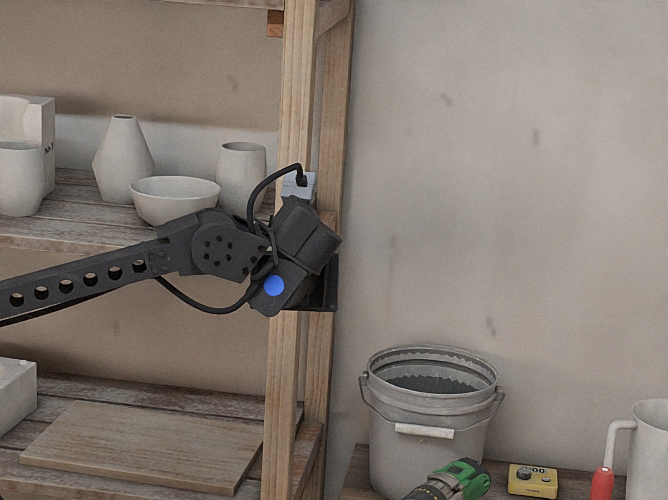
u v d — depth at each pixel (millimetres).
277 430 1799
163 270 1380
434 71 2046
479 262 2122
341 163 2065
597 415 2165
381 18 2036
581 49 2002
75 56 2130
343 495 2050
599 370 2143
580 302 2115
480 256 2119
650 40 1982
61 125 2167
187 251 1379
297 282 1397
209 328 2229
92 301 2249
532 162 2063
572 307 2120
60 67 2139
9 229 1803
